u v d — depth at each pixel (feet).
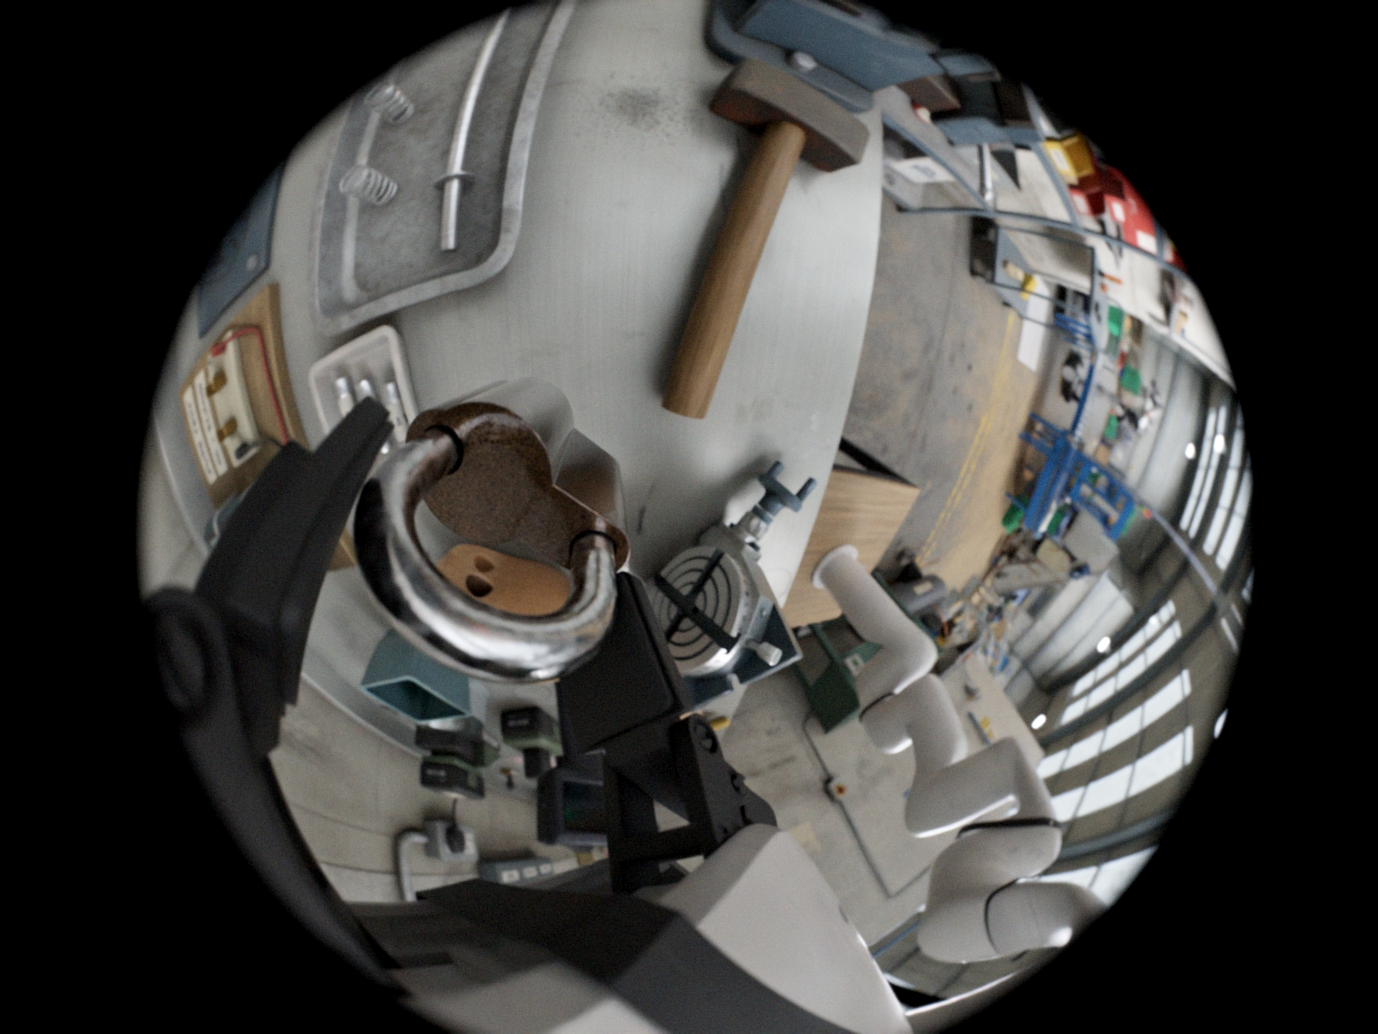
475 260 0.346
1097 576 17.629
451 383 0.484
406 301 0.288
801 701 6.136
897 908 2.080
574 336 0.528
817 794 4.451
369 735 0.873
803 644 7.359
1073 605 21.264
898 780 4.416
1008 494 8.792
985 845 0.336
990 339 4.173
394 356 0.349
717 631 0.715
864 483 1.778
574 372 0.574
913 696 1.244
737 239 0.410
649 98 0.198
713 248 0.483
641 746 0.189
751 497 0.937
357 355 0.331
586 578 0.224
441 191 0.212
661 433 0.726
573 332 0.522
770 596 0.744
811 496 1.016
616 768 0.189
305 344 0.236
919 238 2.643
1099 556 7.146
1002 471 7.847
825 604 2.577
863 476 1.760
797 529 1.096
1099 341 1.634
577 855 1.116
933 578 7.633
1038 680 25.352
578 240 0.404
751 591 0.709
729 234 0.410
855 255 0.538
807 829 3.884
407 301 0.289
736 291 0.476
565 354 0.545
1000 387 5.200
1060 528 8.377
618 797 0.174
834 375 0.757
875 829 3.656
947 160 0.804
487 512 0.237
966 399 5.066
